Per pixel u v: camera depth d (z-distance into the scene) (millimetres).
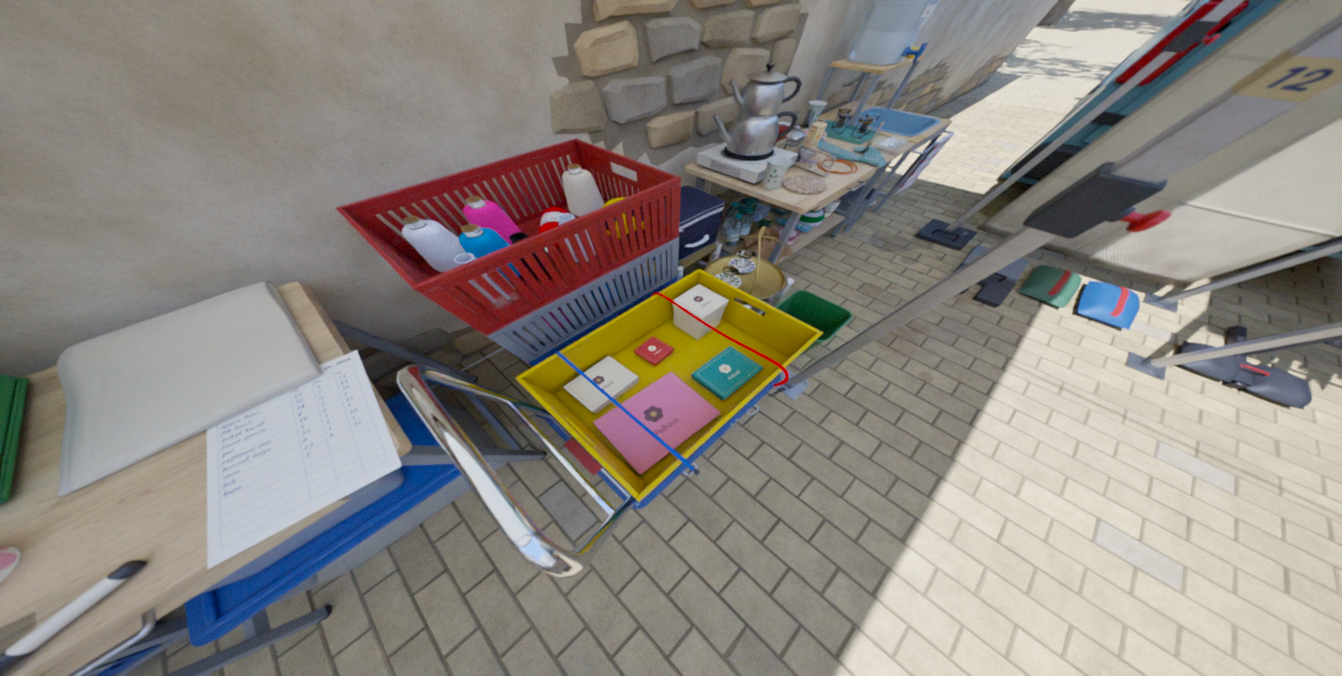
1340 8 807
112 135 431
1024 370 1227
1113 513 915
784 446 1046
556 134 834
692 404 755
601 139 931
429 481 729
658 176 695
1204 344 1236
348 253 722
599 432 745
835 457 1021
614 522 464
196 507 374
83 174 438
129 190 471
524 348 756
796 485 969
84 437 423
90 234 476
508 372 1238
